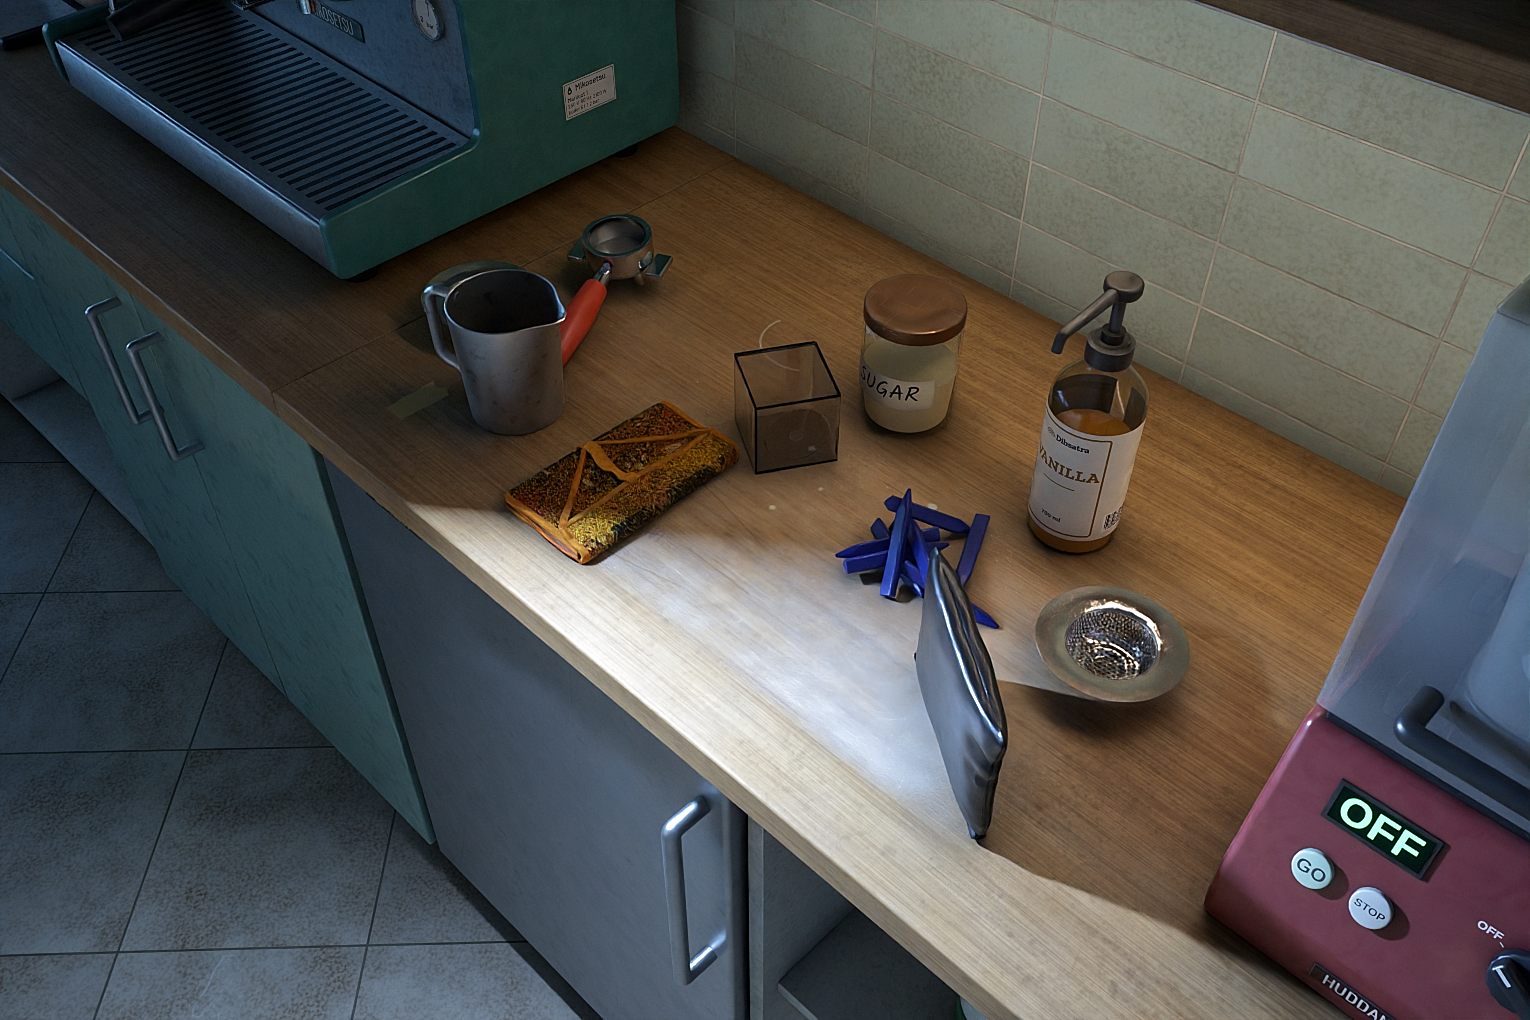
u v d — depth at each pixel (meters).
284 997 1.803
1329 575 1.123
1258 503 1.184
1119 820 0.952
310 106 1.489
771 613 1.088
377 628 1.511
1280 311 1.182
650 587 1.107
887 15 1.328
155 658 2.213
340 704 1.808
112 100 1.557
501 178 1.431
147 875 1.931
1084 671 1.008
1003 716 0.865
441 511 1.169
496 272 1.223
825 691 1.032
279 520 1.564
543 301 1.232
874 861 0.927
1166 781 0.976
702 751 0.993
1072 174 1.266
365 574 1.440
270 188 1.371
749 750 0.992
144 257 1.441
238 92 1.510
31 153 1.590
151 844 1.967
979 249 1.397
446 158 1.372
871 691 1.032
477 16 1.311
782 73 1.473
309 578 1.599
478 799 1.570
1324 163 1.087
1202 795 0.968
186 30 1.617
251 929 1.872
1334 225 1.107
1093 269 1.305
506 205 1.521
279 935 1.866
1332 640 1.072
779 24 1.439
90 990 1.810
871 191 1.467
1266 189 1.134
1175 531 1.158
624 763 1.179
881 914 0.916
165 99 1.497
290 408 1.268
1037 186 1.302
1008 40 1.242
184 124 1.458
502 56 1.355
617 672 1.044
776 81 1.486
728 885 1.155
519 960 1.841
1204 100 1.133
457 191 1.398
